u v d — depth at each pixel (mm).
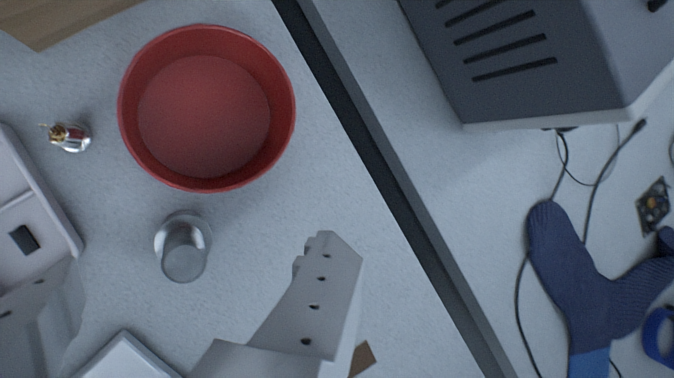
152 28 235
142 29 232
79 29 214
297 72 268
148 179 229
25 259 198
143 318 223
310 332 74
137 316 222
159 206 231
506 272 390
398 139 352
